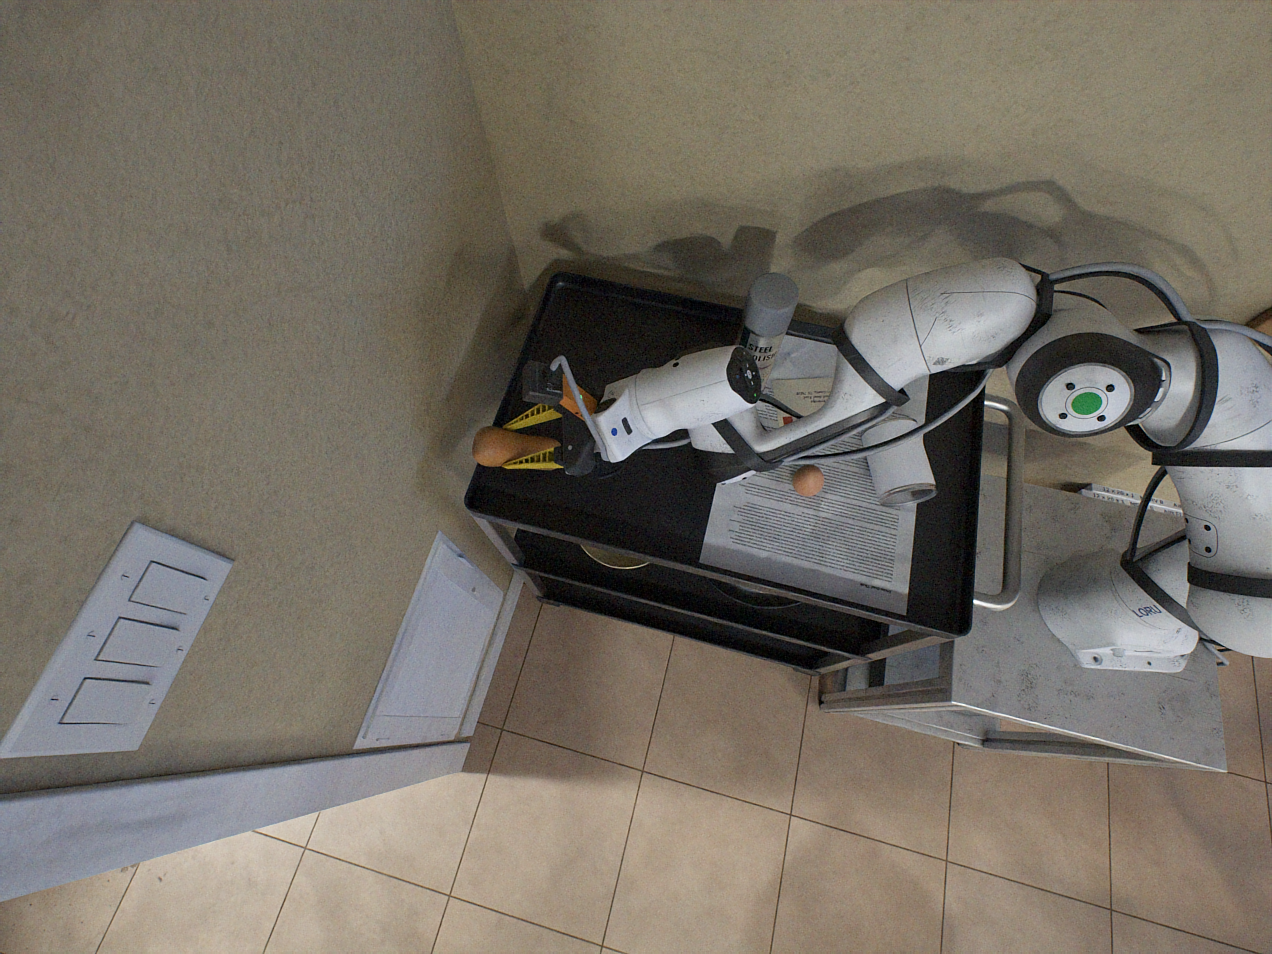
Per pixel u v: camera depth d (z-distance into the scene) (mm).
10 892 437
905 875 1473
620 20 704
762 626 1199
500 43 768
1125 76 624
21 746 429
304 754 818
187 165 454
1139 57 606
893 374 684
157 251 447
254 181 516
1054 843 1494
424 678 1171
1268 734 1580
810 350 1037
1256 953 1408
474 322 1024
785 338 1047
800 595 853
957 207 809
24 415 386
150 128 421
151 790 545
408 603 1033
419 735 1213
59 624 441
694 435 818
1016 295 612
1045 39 613
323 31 552
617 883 1473
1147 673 942
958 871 1475
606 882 1474
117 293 425
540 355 1040
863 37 655
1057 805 1525
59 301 390
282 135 534
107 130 394
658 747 1584
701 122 794
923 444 970
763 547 910
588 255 1085
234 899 1468
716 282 1061
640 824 1519
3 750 419
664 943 1427
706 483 949
